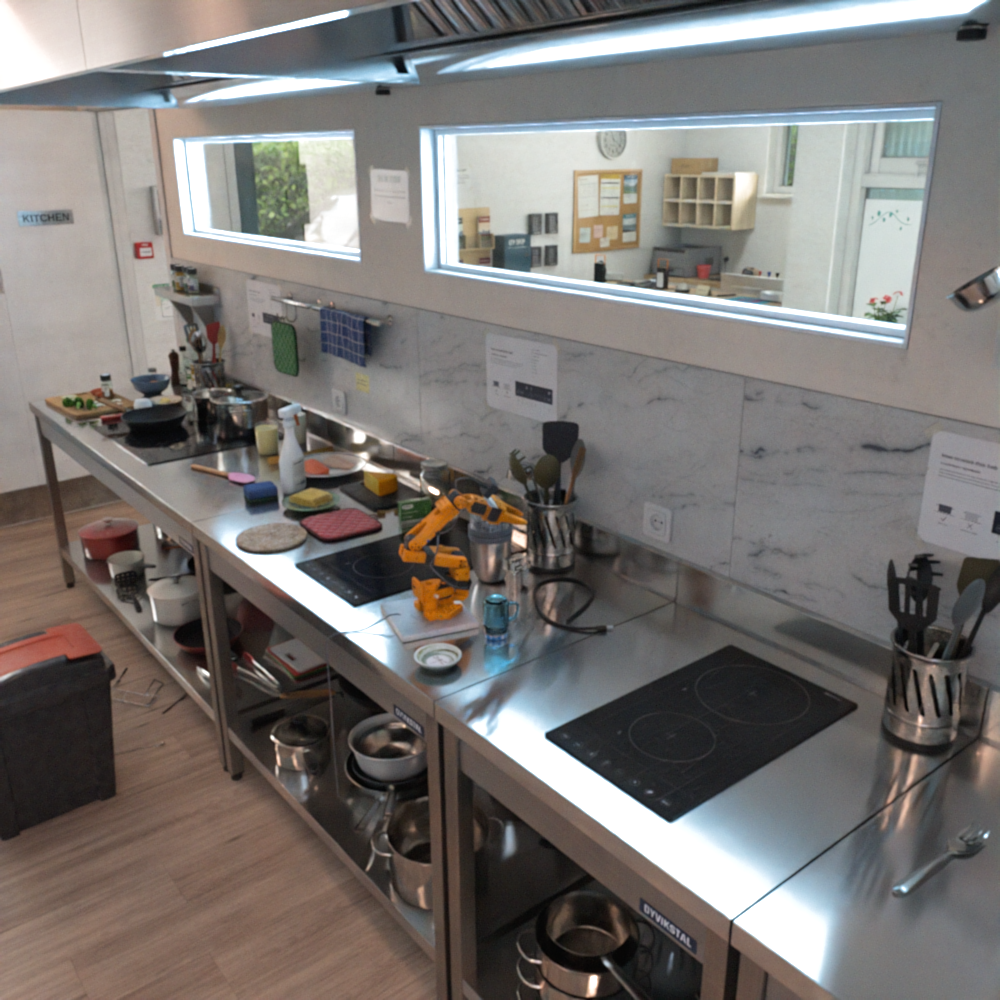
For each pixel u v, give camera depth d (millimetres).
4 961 2312
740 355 1945
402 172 2743
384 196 2842
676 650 1982
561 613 2145
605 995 1778
